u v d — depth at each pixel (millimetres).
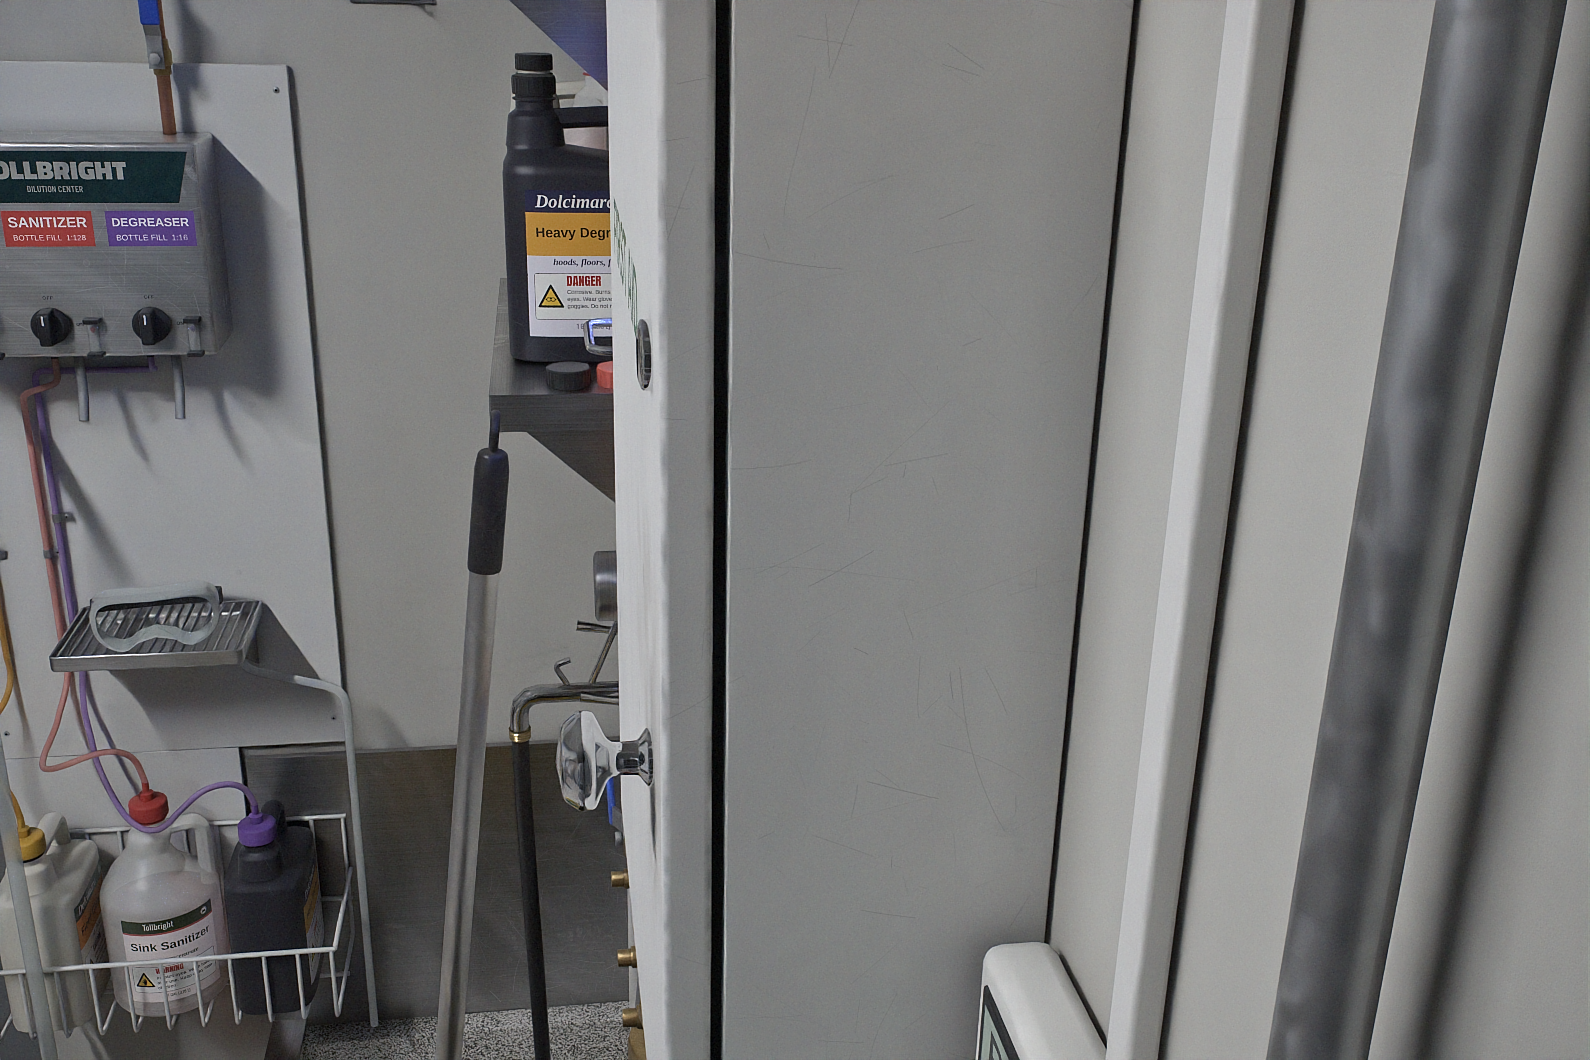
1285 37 337
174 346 1919
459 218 2043
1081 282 453
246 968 2152
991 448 467
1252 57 338
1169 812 405
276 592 2171
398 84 1973
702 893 508
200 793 2048
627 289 601
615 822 1353
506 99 2000
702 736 487
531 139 1577
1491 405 274
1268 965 369
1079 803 501
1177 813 405
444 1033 1485
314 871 2242
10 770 2202
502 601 2242
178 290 1896
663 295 437
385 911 2377
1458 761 288
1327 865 278
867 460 462
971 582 482
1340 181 324
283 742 2252
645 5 448
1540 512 262
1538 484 262
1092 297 455
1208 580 382
